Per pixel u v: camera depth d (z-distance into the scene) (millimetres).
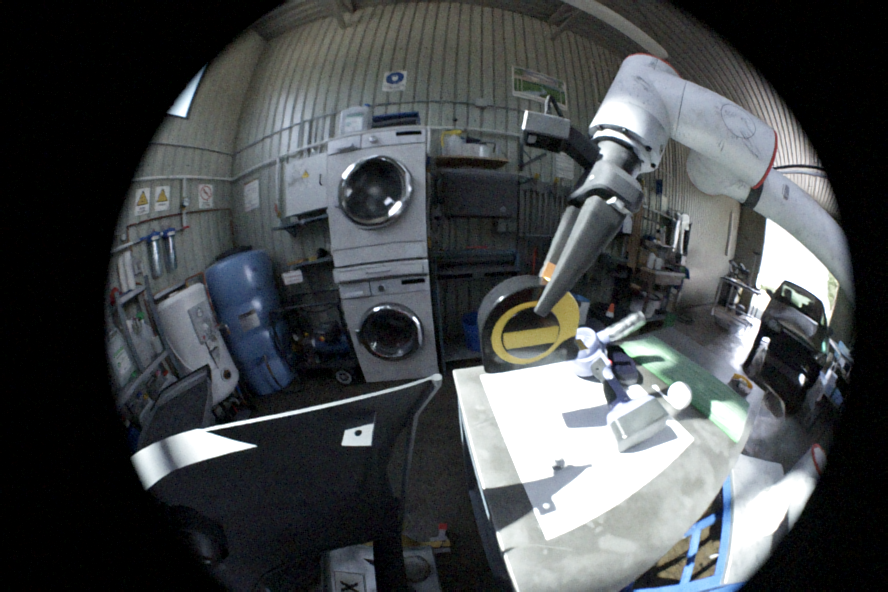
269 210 1126
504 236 1813
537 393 361
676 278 2070
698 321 2608
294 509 132
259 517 93
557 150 161
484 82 1092
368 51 655
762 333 1387
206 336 580
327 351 1451
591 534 135
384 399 141
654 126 92
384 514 207
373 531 201
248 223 1074
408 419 162
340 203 913
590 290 2292
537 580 96
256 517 90
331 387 1416
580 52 907
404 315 1298
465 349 1809
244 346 967
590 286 2268
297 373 1460
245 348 975
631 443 215
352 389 1430
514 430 290
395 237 1126
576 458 236
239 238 1087
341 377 1403
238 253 872
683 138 93
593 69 1042
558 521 158
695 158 118
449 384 1562
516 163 1524
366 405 136
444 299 1940
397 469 903
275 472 113
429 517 681
